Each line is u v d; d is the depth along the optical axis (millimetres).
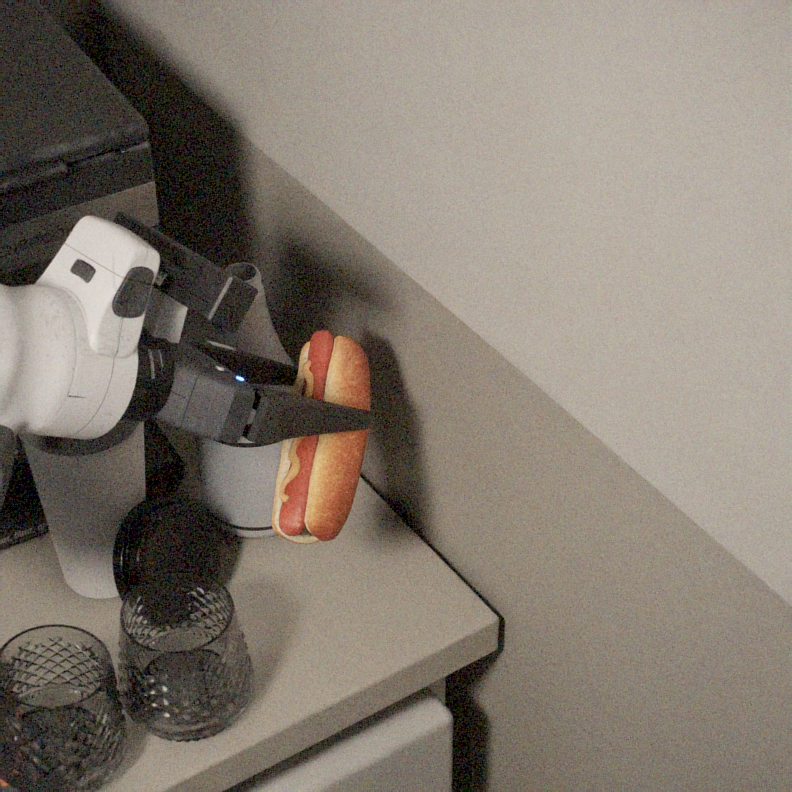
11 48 1252
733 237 895
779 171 845
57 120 1172
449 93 1080
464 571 1313
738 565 1000
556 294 1060
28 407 999
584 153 981
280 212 1357
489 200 1087
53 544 1337
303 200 1314
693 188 908
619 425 1054
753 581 993
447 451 1263
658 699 1135
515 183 1054
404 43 1104
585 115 966
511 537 1227
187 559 1262
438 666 1261
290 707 1210
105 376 1020
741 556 994
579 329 1053
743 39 832
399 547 1329
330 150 1246
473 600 1286
